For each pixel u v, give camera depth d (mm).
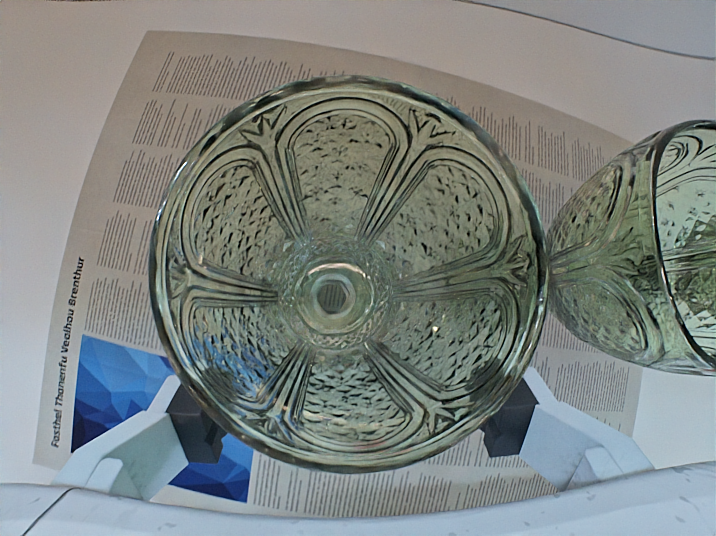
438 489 238
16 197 227
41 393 213
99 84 246
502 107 281
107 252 232
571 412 76
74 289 226
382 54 275
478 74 283
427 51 280
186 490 219
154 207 240
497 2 292
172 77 253
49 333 219
